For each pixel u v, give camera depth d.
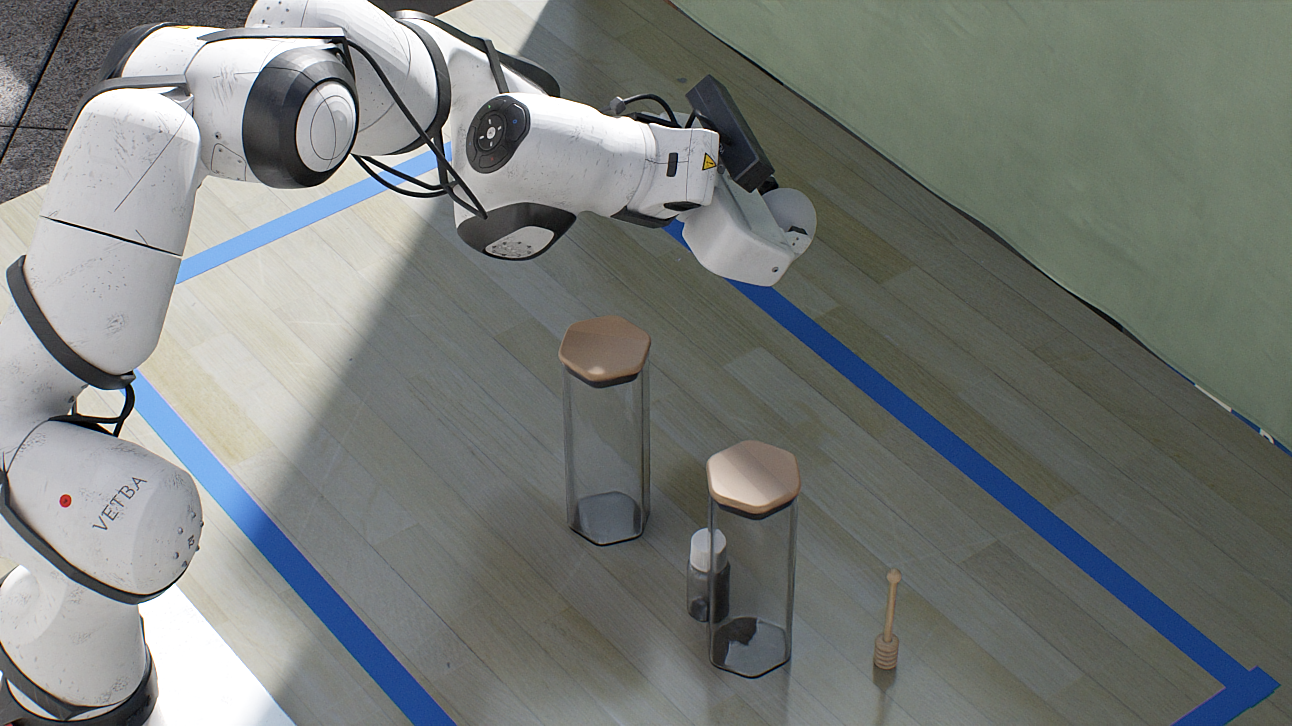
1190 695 2.206
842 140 2.823
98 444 1.926
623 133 2.309
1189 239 2.433
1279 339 2.385
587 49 2.970
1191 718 2.186
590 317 2.618
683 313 2.617
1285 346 2.381
